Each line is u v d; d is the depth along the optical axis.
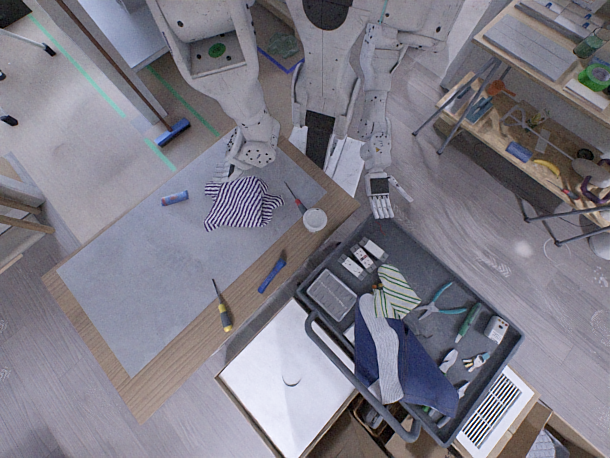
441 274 0.831
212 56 0.377
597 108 1.060
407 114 2.012
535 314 1.586
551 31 1.190
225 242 0.966
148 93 1.794
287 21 2.179
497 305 1.603
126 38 1.957
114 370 0.848
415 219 1.767
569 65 1.117
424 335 0.780
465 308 0.801
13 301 1.633
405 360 0.747
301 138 1.522
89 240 0.975
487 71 1.775
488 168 1.873
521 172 1.862
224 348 1.545
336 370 1.369
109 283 0.927
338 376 1.361
